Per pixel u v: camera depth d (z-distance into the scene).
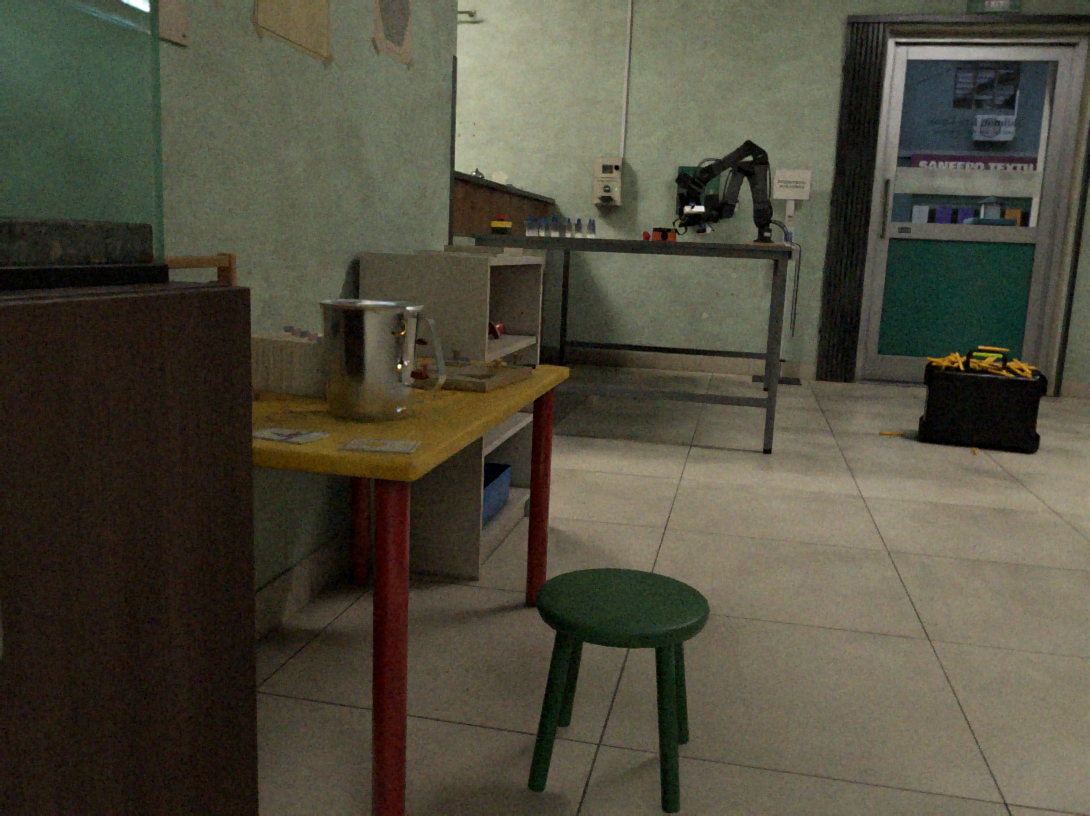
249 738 0.971
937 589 2.218
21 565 0.635
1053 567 2.416
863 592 2.178
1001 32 5.500
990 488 3.247
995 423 3.889
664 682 1.256
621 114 5.954
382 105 2.184
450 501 2.129
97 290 0.735
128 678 0.762
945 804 1.334
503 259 2.142
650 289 6.096
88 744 0.718
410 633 1.846
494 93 6.104
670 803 1.262
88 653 0.710
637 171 5.991
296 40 1.755
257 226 1.673
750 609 2.045
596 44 5.916
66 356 0.663
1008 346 5.865
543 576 2.002
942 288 5.893
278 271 1.762
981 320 5.874
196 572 0.849
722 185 5.893
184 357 0.805
